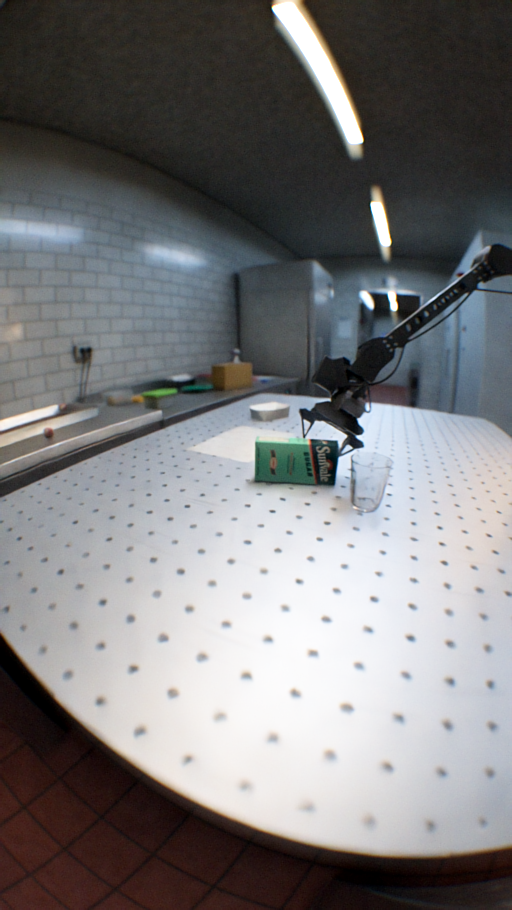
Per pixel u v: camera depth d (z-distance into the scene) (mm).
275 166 1666
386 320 9243
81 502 571
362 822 100
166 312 2141
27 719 538
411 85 534
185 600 343
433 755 136
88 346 1591
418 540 432
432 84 467
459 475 656
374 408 1424
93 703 199
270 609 329
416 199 1833
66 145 952
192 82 706
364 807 108
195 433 1028
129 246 1671
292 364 2847
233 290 2870
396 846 66
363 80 605
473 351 2094
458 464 724
